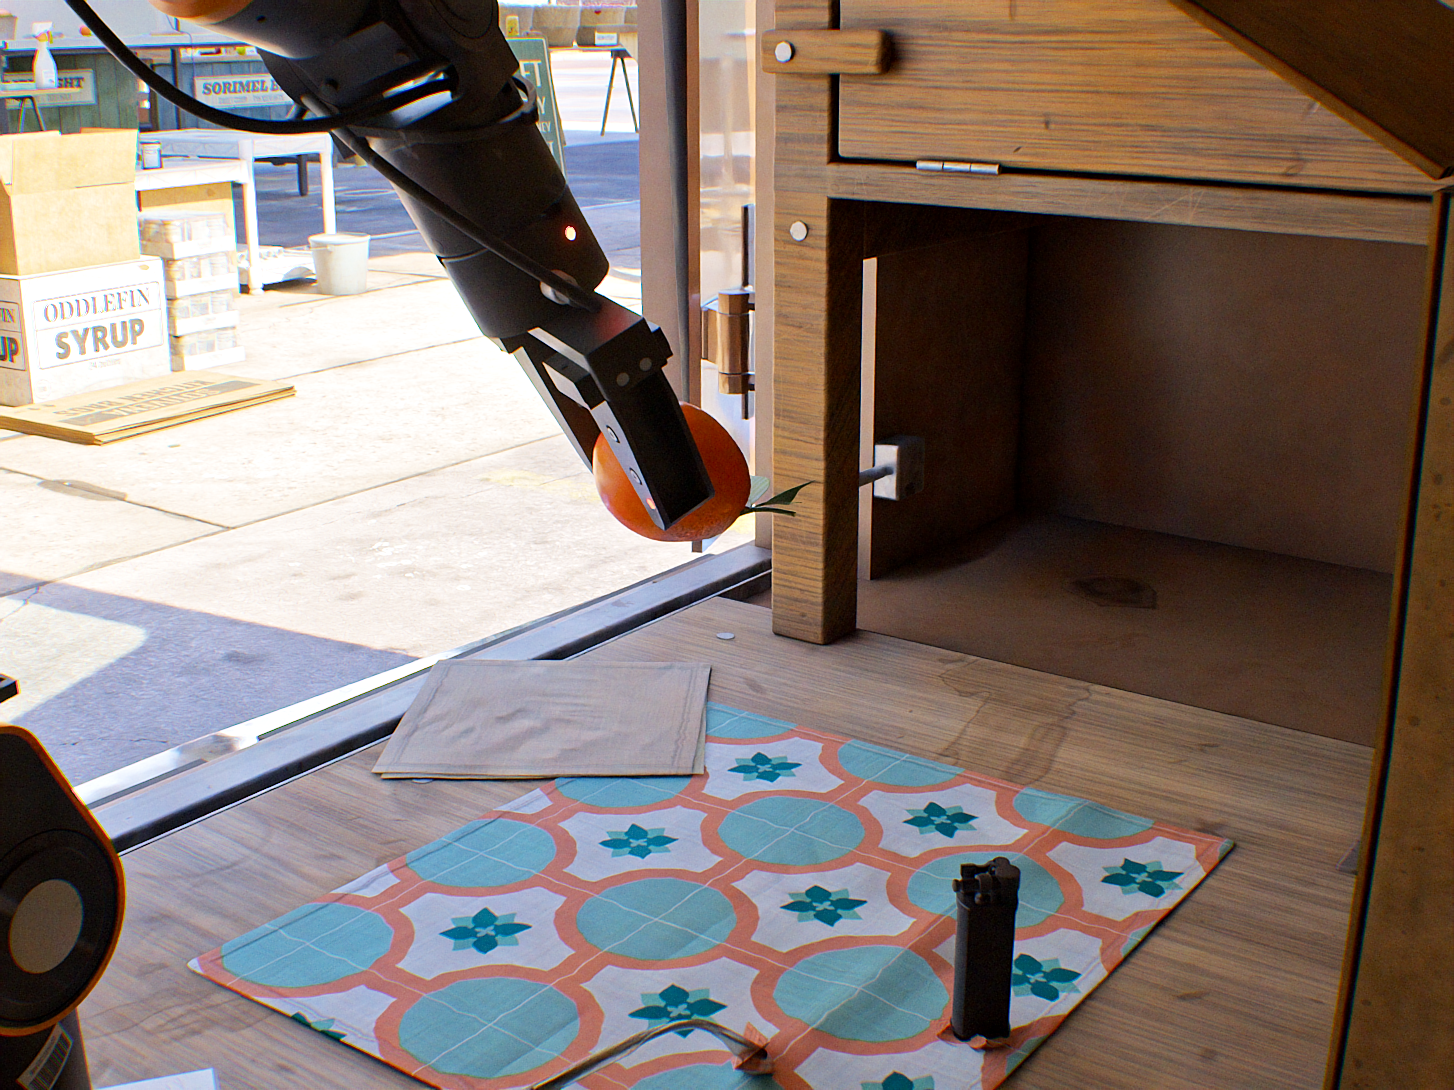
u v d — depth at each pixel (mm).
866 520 1199
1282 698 995
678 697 963
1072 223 1304
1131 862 773
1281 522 1263
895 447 1174
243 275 5957
